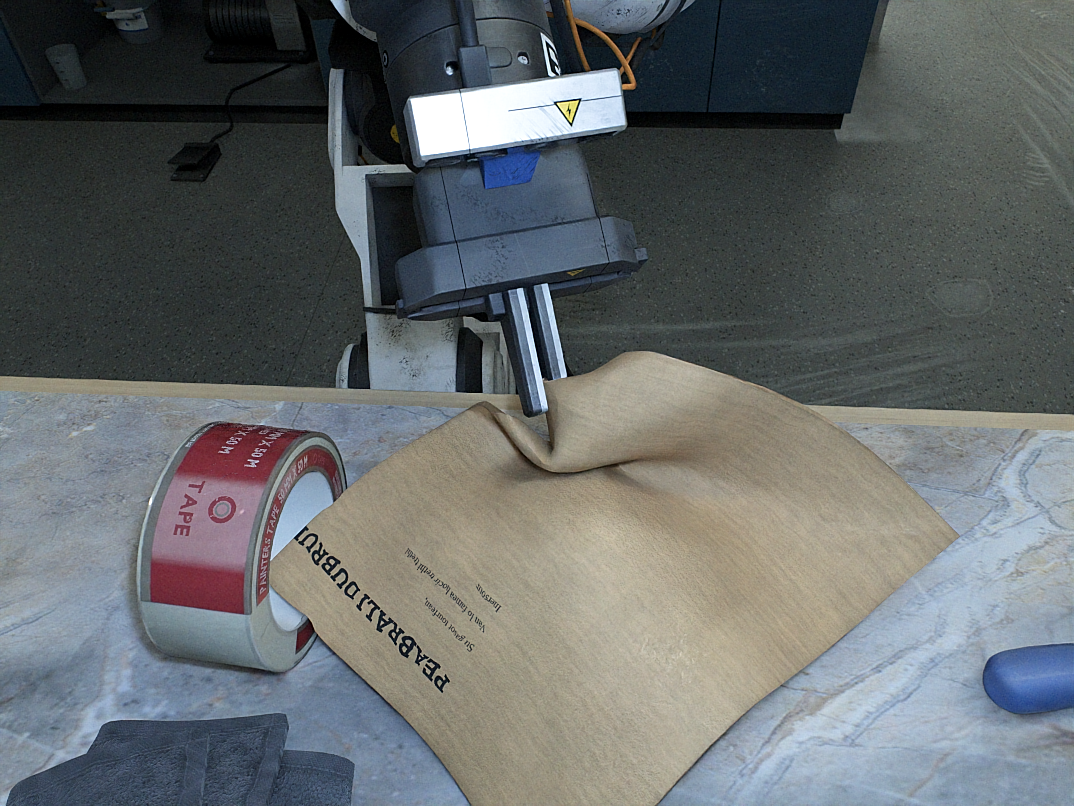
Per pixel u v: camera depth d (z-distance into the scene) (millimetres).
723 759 395
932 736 399
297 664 434
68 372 1909
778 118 2508
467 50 352
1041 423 530
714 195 2305
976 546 469
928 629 436
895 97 2638
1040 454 511
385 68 428
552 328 414
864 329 1922
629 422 388
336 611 421
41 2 2584
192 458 379
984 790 382
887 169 2365
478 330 1451
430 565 406
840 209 2242
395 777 394
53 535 494
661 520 397
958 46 2861
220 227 2276
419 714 401
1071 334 1889
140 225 2295
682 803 382
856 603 400
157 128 2654
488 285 401
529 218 409
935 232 2160
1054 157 2379
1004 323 1921
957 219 2195
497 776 375
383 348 995
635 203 2291
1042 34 2902
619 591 366
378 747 404
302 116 2627
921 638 433
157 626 372
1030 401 1757
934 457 512
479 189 407
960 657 425
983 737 398
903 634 434
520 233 405
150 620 371
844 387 1801
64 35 2698
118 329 2005
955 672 420
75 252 2220
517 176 400
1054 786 382
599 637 359
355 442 535
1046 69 2731
